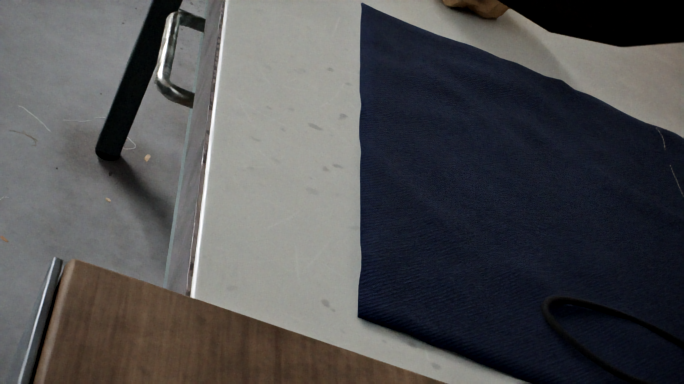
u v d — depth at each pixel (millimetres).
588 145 680
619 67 821
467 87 678
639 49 872
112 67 2288
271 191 507
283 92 585
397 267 492
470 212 560
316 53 637
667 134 744
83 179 1956
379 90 626
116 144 2009
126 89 1959
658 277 585
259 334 287
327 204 517
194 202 484
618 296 554
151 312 277
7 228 1777
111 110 1978
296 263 471
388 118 605
